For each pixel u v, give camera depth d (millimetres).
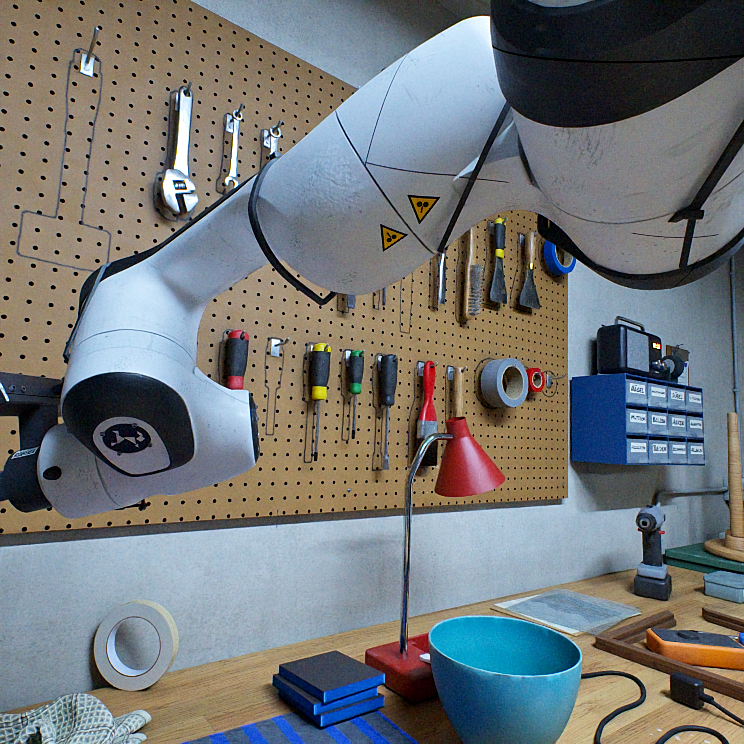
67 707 605
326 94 1054
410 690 742
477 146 290
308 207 311
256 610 920
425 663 788
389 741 640
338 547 1028
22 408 465
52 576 747
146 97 844
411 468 837
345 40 1122
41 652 734
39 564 739
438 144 288
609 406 1418
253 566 922
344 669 739
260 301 937
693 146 212
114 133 812
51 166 759
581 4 181
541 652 708
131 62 835
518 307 1375
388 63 1191
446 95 283
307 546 988
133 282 444
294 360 970
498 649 733
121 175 814
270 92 978
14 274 724
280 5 1032
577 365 1561
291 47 1041
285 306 967
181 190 832
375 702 705
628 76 186
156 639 822
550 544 1426
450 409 1202
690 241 238
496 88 280
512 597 1263
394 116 290
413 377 1141
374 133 294
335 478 1006
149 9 857
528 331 1393
